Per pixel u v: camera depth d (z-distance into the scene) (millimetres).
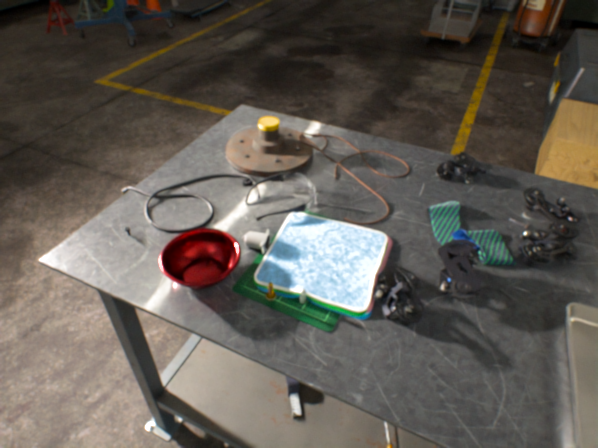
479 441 647
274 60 4170
